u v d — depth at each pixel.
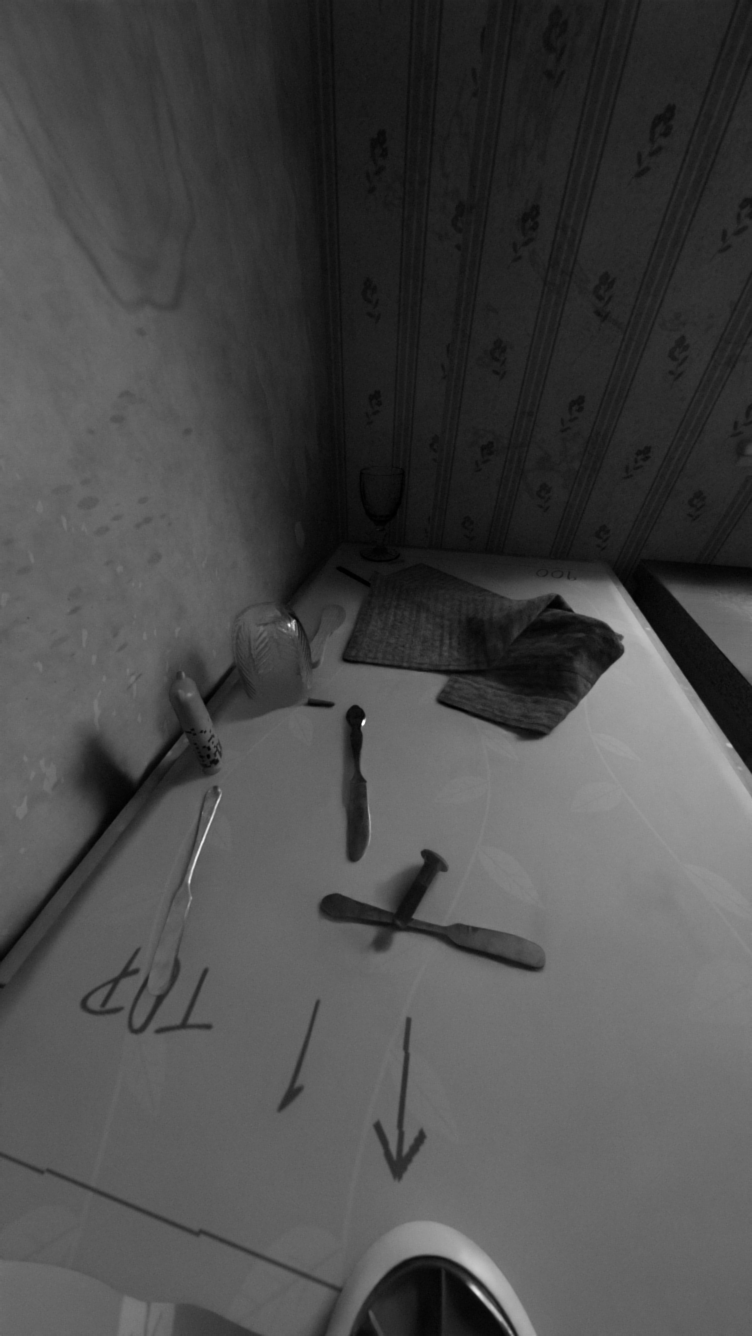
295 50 0.433
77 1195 0.170
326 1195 0.170
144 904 0.262
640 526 0.710
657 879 0.275
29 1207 0.168
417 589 0.600
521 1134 0.184
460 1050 0.206
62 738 0.275
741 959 0.238
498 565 0.714
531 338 0.578
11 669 0.235
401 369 0.636
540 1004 0.221
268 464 0.512
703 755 0.364
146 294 0.289
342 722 0.397
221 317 0.376
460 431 0.674
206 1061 0.203
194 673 0.419
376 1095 0.194
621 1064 0.202
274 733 0.385
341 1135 0.183
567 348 0.577
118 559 0.300
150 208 0.282
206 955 0.240
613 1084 0.197
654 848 0.293
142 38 0.257
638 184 0.469
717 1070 0.201
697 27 0.399
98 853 0.290
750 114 0.424
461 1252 0.148
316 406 0.644
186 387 0.344
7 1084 0.196
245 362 0.427
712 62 0.410
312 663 0.460
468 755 0.364
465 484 0.728
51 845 0.279
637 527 0.712
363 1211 0.167
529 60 0.432
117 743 0.326
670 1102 0.192
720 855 0.289
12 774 0.245
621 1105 0.191
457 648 0.493
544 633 0.446
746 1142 0.182
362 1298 0.140
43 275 0.221
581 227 0.500
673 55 0.412
